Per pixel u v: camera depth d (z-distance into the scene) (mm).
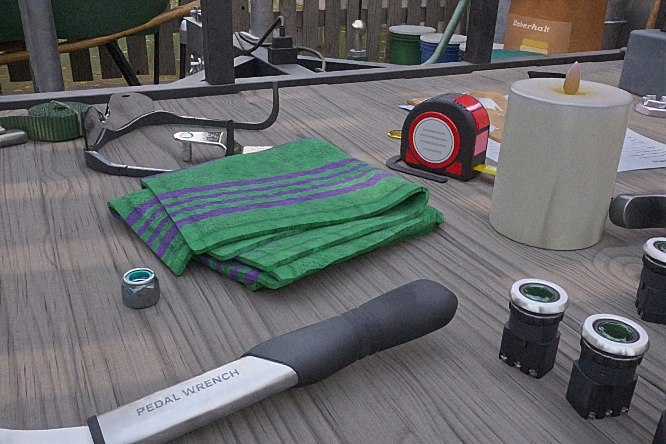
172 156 602
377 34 3438
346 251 392
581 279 403
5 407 284
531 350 312
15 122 620
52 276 390
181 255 396
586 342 283
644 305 359
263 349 289
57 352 321
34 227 451
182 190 452
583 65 1083
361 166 496
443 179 555
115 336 337
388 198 448
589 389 284
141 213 441
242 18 3071
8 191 510
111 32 2191
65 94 762
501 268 414
